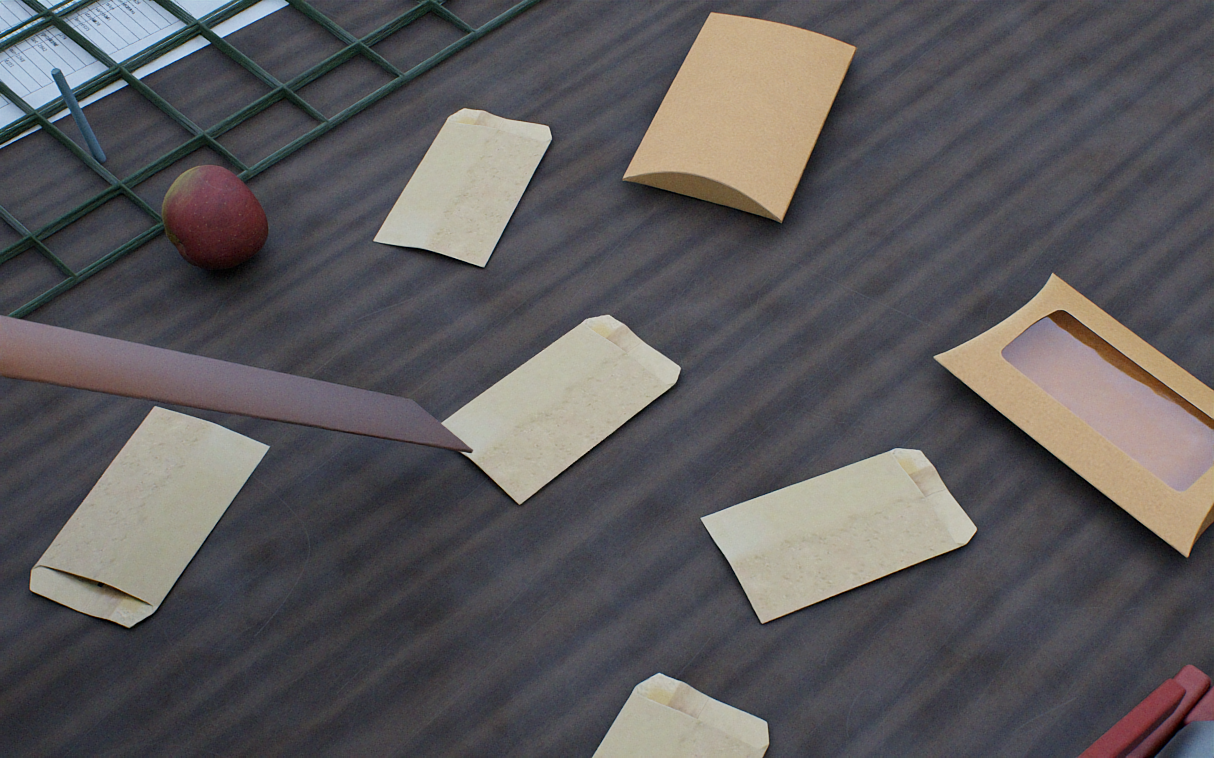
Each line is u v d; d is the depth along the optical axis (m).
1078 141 1.078
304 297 0.986
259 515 0.886
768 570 0.862
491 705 0.816
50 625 0.842
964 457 0.915
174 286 0.991
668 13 1.158
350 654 0.833
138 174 1.042
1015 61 1.129
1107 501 0.897
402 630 0.842
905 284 0.997
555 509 0.890
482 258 1.004
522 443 0.913
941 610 0.852
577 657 0.833
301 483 0.900
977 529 0.884
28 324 0.666
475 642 0.838
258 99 1.083
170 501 0.885
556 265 1.004
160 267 1.001
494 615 0.848
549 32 1.144
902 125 1.087
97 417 0.928
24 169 1.054
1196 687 0.791
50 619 0.845
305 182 1.048
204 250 0.962
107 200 1.034
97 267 0.997
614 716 0.812
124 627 0.842
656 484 0.901
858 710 0.815
